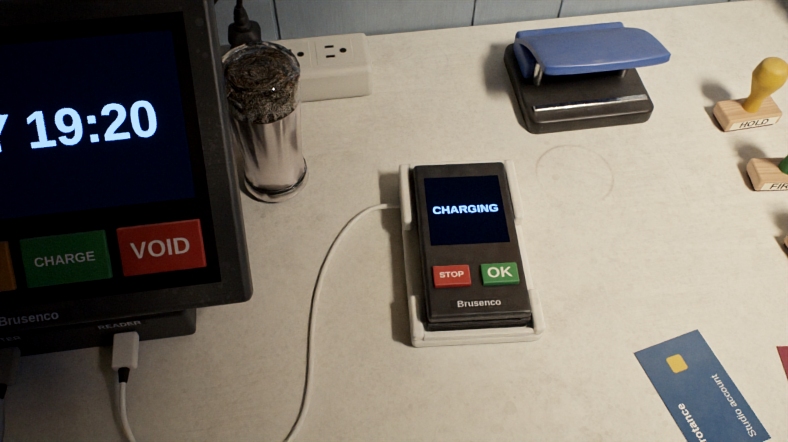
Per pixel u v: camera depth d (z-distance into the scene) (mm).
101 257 419
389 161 592
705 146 605
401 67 657
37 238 414
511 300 476
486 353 494
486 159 595
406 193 538
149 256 422
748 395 478
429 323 475
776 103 635
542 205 568
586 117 602
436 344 489
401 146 602
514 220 533
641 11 706
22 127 407
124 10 405
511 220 513
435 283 479
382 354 493
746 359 493
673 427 465
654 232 554
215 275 431
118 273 425
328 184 578
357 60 610
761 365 491
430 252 497
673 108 631
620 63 558
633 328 506
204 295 433
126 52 408
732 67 662
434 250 498
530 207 567
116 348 470
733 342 501
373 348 495
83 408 469
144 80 411
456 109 627
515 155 598
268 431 461
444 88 642
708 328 507
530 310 472
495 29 689
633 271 533
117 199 419
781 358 493
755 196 575
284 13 650
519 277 486
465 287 481
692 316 512
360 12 662
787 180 565
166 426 462
